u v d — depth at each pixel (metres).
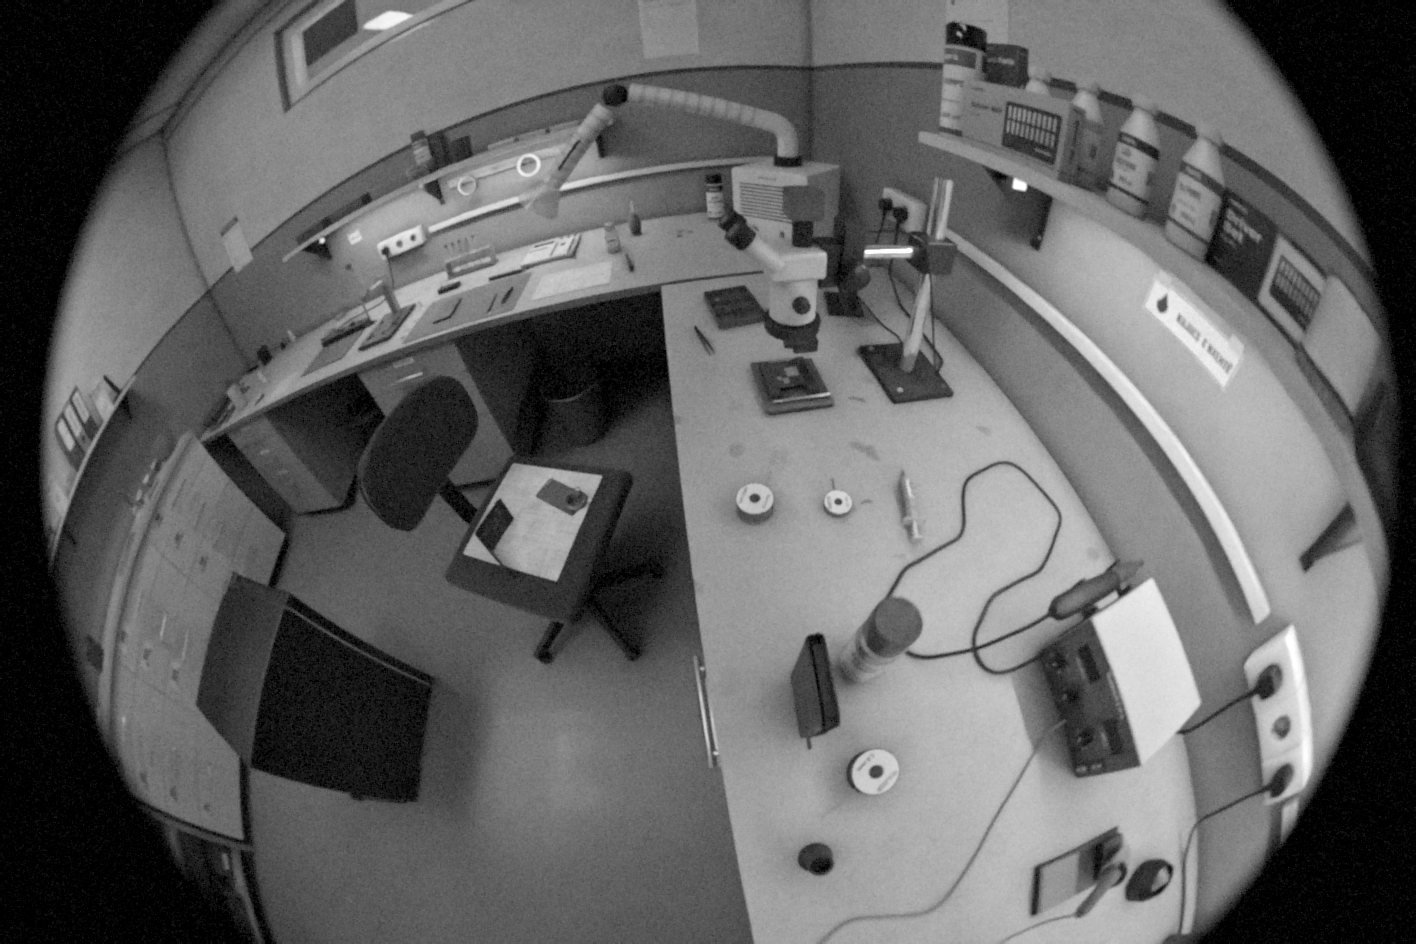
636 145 1.337
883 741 0.385
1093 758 0.269
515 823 0.837
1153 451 0.392
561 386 1.798
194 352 0.935
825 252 0.570
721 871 0.766
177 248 0.596
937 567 0.523
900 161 0.883
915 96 0.701
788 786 0.363
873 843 0.304
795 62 1.129
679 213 1.591
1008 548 0.527
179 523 0.700
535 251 1.424
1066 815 0.259
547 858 0.770
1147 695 0.241
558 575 0.879
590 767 0.982
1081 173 0.291
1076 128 0.236
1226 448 0.254
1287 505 0.146
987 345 0.776
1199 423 0.299
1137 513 0.431
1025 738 0.348
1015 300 0.652
